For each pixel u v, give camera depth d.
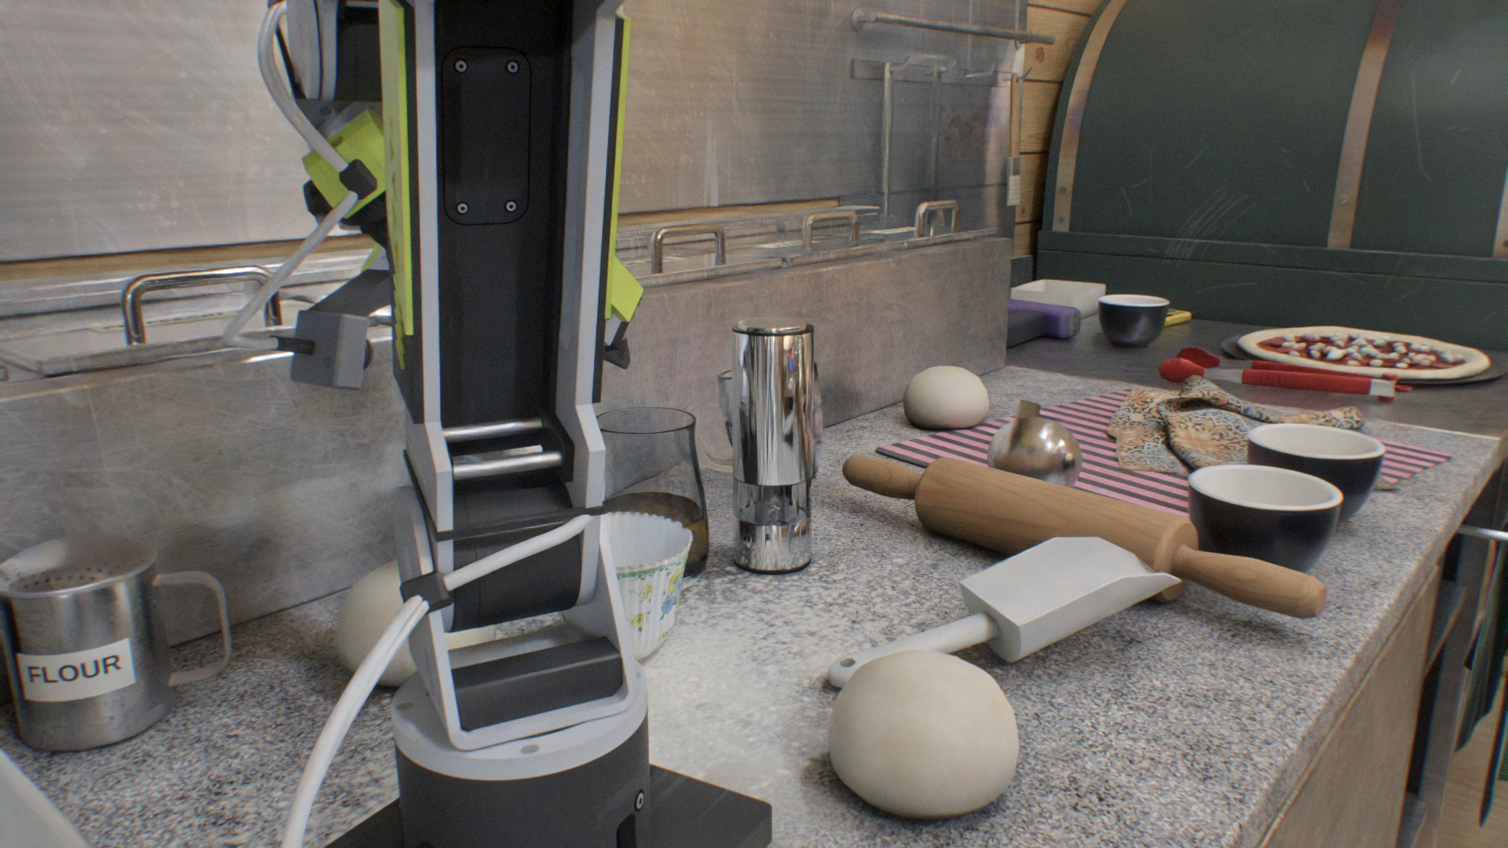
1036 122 1.915
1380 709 0.736
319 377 0.532
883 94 1.540
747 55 1.313
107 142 0.803
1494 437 1.070
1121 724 0.553
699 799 0.463
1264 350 1.403
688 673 0.603
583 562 0.405
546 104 0.363
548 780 0.376
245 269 0.658
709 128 1.283
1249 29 1.725
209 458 0.635
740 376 0.710
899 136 1.588
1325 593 0.632
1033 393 1.247
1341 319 1.623
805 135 1.422
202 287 0.788
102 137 0.800
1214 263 1.723
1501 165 1.480
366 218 0.537
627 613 0.587
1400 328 1.576
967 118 1.724
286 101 0.505
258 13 0.870
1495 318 1.500
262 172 0.893
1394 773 0.851
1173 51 1.782
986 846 0.459
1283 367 1.287
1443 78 1.531
